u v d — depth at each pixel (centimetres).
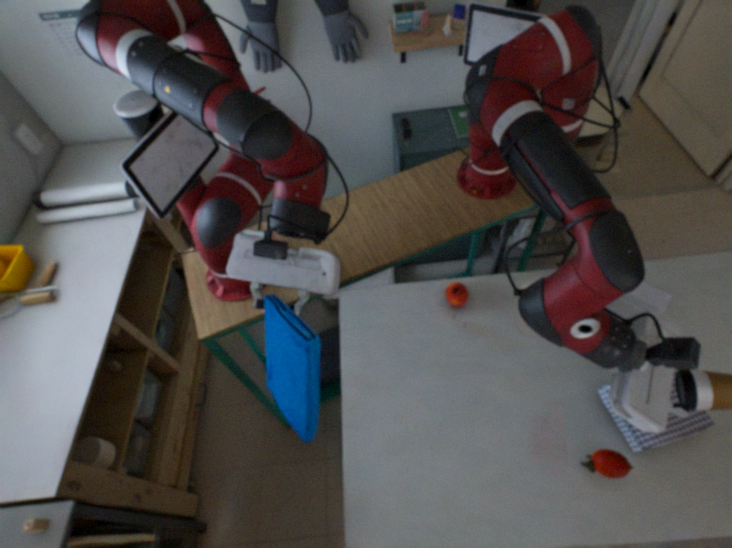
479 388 102.0
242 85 94.0
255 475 193.8
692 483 87.5
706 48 265.6
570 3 164.0
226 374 223.4
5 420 123.1
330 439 200.2
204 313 123.9
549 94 88.4
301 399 67.4
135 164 81.6
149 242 202.0
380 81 185.3
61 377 129.5
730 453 90.2
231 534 181.1
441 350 108.4
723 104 259.0
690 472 88.7
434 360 107.0
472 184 142.3
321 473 192.0
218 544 179.4
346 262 130.6
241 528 182.1
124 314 172.8
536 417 97.2
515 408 98.7
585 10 68.7
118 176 182.3
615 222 56.9
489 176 137.3
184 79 62.4
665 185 275.4
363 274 128.8
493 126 71.5
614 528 84.1
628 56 185.7
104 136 196.9
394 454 95.0
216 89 61.3
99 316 141.3
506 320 111.8
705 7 262.6
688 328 106.7
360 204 144.4
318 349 62.8
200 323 122.0
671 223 257.5
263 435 203.7
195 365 209.8
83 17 69.7
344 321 115.5
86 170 186.3
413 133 189.1
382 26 166.3
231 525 183.1
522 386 101.5
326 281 70.3
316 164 70.5
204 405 214.6
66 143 198.5
